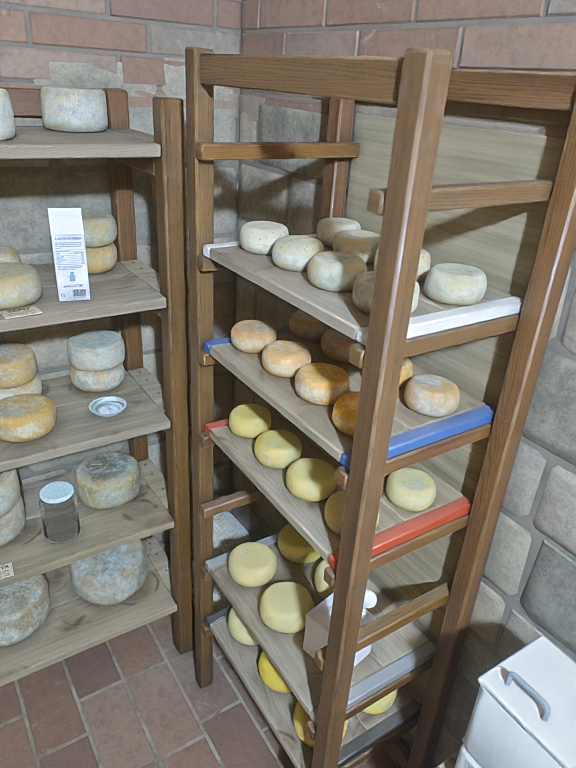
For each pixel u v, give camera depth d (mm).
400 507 1202
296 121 1523
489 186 864
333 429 1045
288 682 1350
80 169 1579
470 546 1248
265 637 1445
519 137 1012
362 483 929
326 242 1280
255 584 1566
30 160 1503
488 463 1159
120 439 1525
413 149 704
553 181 942
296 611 1445
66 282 1348
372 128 1297
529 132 1001
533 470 1133
